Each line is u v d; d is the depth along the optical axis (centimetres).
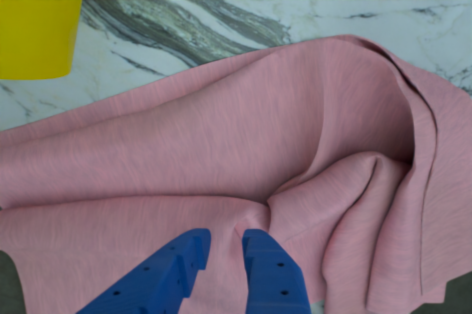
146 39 16.5
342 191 17.3
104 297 9.1
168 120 16.0
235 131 17.2
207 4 16.5
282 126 18.4
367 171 17.7
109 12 15.9
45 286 19.2
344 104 18.7
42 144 15.8
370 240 20.7
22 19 9.6
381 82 17.6
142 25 16.3
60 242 16.5
